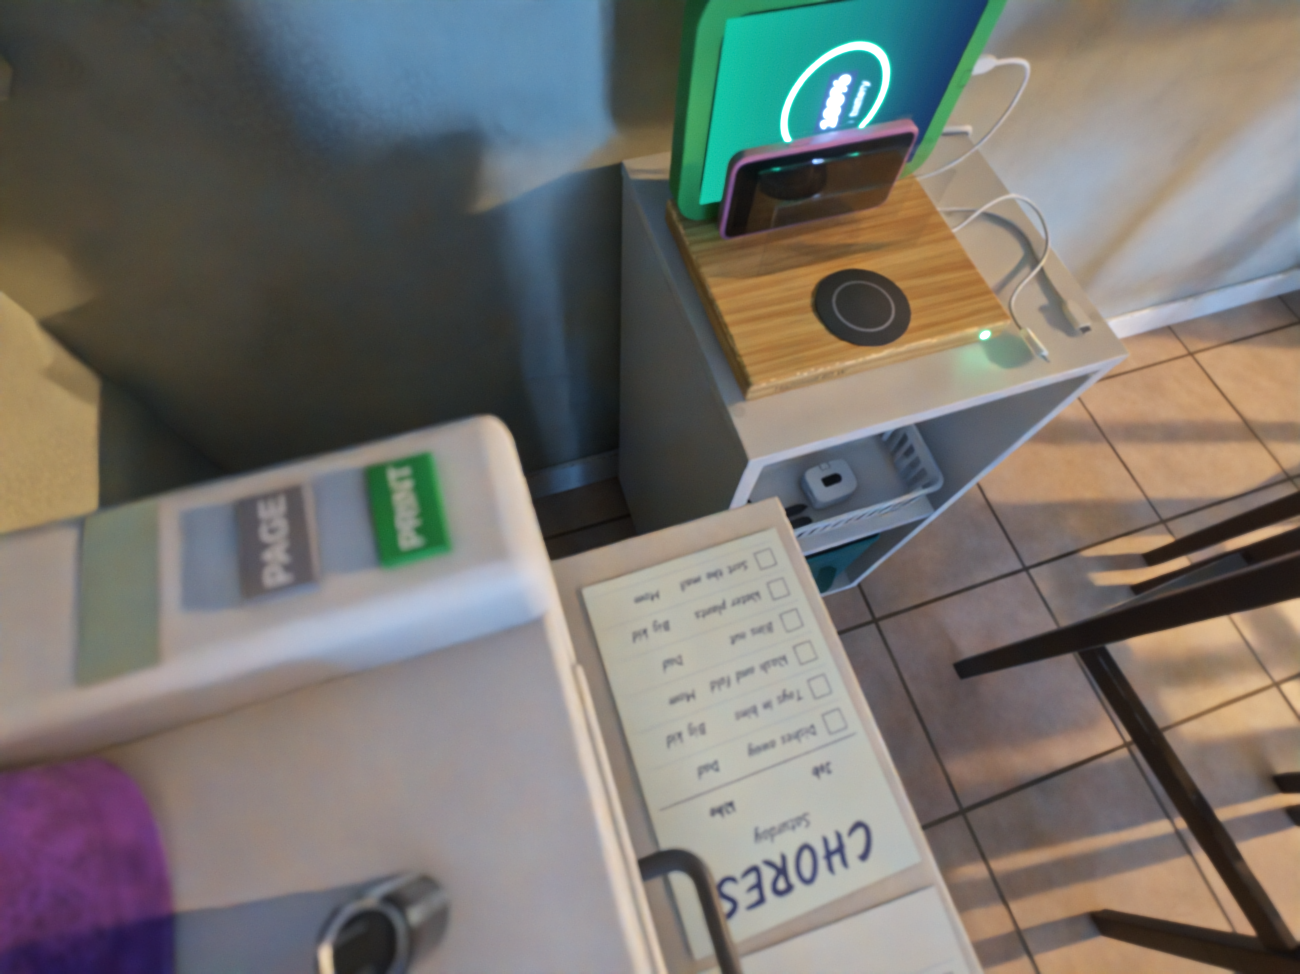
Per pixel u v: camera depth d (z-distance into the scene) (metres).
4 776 0.143
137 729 0.154
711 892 0.227
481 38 0.464
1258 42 0.725
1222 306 1.391
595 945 0.148
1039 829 0.961
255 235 0.543
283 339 0.653
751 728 0.292
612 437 1.061
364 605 0.144
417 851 0.154
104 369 0.615
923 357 0.500
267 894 0.149
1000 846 0.949
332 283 0.612
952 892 0.921
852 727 0.294
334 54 0.443
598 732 0.234
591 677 0.299
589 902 0.152
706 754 0.286
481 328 0.733
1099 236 0.988
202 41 0.414
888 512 0.796
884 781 0.285
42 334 0.550
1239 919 0.924
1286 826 0.979
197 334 0.614
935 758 0.996
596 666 0.301
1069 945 0.901
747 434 0.464
